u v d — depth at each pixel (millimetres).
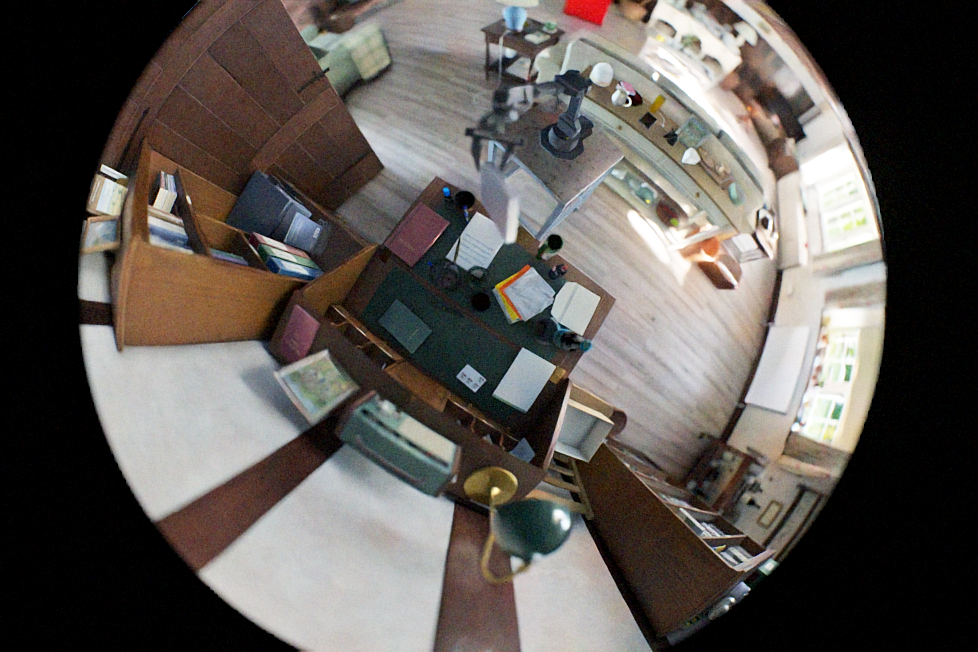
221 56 262
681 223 1625
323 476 415
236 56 328
